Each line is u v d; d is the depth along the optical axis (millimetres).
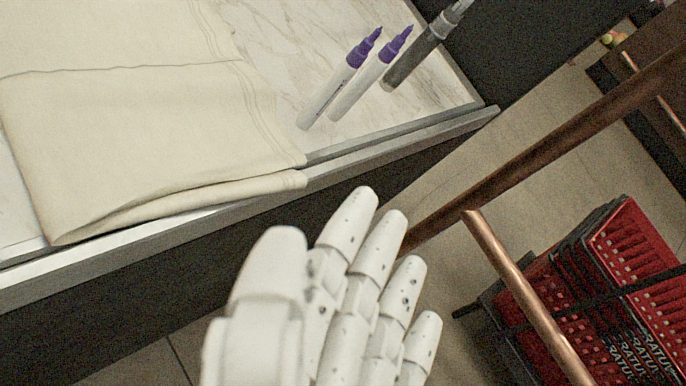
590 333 1014
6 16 321
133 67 349
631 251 1208
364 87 423
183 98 359
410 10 662
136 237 296
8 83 292
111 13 372
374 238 182
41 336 360
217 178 337
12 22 321
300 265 93
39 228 277
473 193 897
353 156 437
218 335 75
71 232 279
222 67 394
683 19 2426
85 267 281
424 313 198
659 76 650
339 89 392
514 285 891
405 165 596
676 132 2577
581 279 991
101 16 365
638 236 1193
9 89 290
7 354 352
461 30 646
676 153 2602
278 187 357
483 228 911
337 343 153
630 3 509
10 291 249
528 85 605
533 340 1142
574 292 1000
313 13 533
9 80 293
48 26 336
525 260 1356
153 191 303
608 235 1233
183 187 320
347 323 158
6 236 266
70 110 307
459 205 923
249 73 403
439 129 534
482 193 882
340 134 457
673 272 825
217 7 445
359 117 485
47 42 328
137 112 339
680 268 815
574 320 1038
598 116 716
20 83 294
